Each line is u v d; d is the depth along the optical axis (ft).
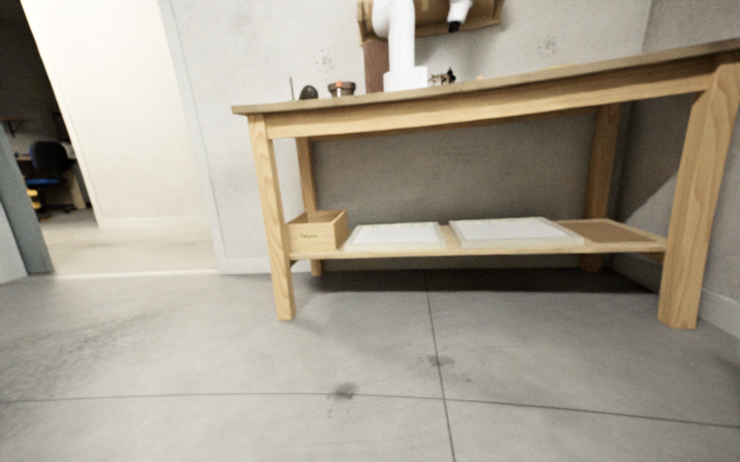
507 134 4.869
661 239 3.726
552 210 5.046
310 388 2.913
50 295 5.759
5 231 6.655
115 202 11.123
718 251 3.509
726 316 3.433
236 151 5.458
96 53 10.033
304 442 2.408
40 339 4.313
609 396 2.682
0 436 2.850
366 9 4.669
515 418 2.496
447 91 3.158
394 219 5.387
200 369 3.337
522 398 2.672
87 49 10.040
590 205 4.762
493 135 4.894
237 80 5.185
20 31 17.504
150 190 10.868
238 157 5.479
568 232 3.897
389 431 2.434
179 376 3.271
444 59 4.744
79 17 9.858
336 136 4.993
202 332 4.036
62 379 3.461
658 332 3.471
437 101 3.324
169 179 10.693
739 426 2.441
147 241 9.157
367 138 5.130
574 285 4.564
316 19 4.839
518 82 3.073
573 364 3.035
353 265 5.639
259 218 5.695
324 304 4.462
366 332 3.698
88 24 9.870
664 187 4.103
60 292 5.853
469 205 5.177
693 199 3.230
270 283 5.380
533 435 2.362
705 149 3.127
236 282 5.557
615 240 3.766
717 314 3.517
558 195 4.985
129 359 3.654
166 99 10.083
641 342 3.320
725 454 2.249
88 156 10.843
